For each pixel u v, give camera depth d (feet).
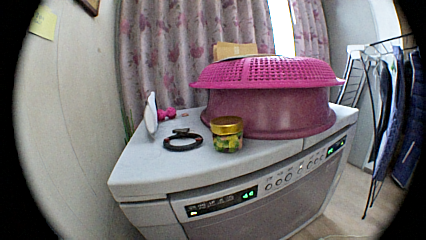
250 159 1.095
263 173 1.223
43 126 0.535
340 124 1.566
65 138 0.827
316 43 4.080
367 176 2.931
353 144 3.909
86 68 1.338
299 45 3.902
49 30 0.502
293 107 1.369
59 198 0.480
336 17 3.656
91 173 1.139
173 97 3.209
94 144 1.390
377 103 2.853
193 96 3.345
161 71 2.800
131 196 0.829
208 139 1.486
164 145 1.319
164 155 1.194
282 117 1.382
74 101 1.066
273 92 1.410
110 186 0.761
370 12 2.181
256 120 1.468
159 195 0.903
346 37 3.564
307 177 1.567
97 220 0.856
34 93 0.439
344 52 3.852
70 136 0.918
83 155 1.083
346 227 1.711
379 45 2.326
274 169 1.254
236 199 1.131
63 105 0.858
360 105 3.574
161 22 2.540
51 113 0.662
